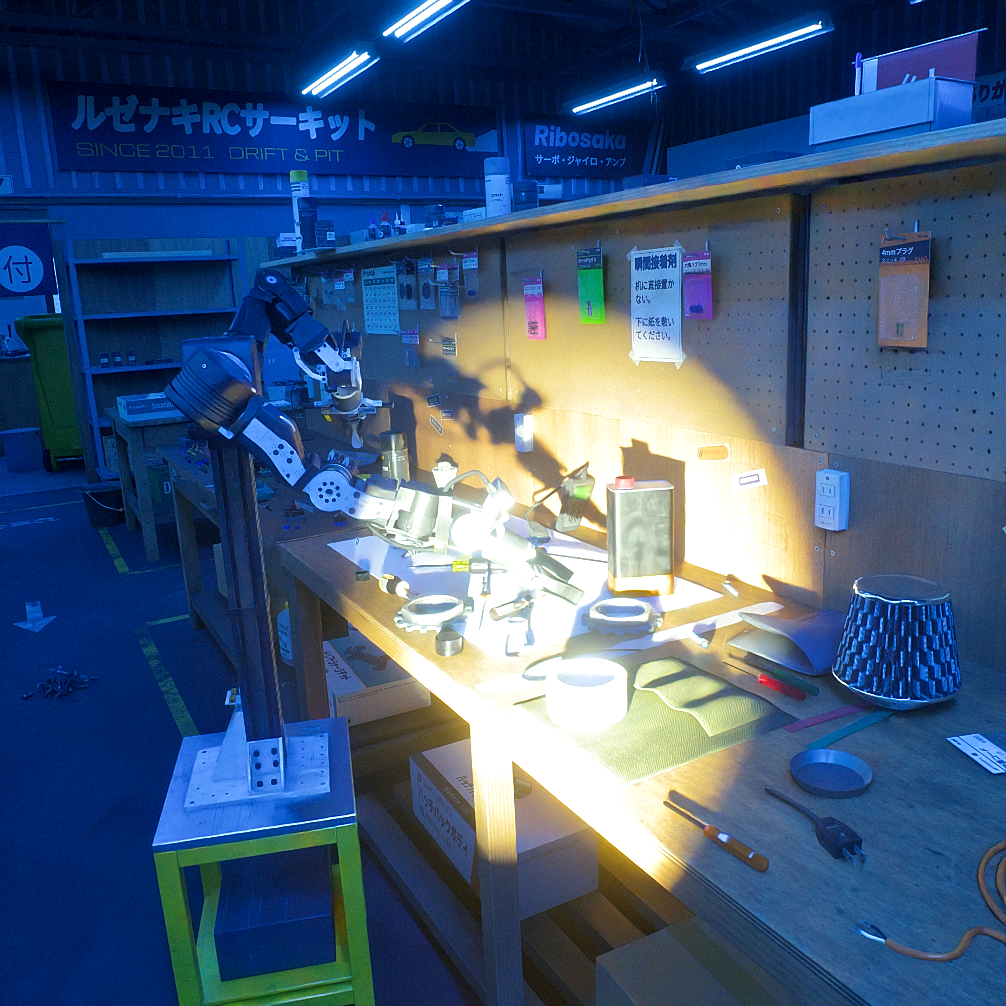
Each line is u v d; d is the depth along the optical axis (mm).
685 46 8302
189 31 6316
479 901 1923
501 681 1233
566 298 1947
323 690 2033
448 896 1792
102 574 4453
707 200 1571
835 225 1307
